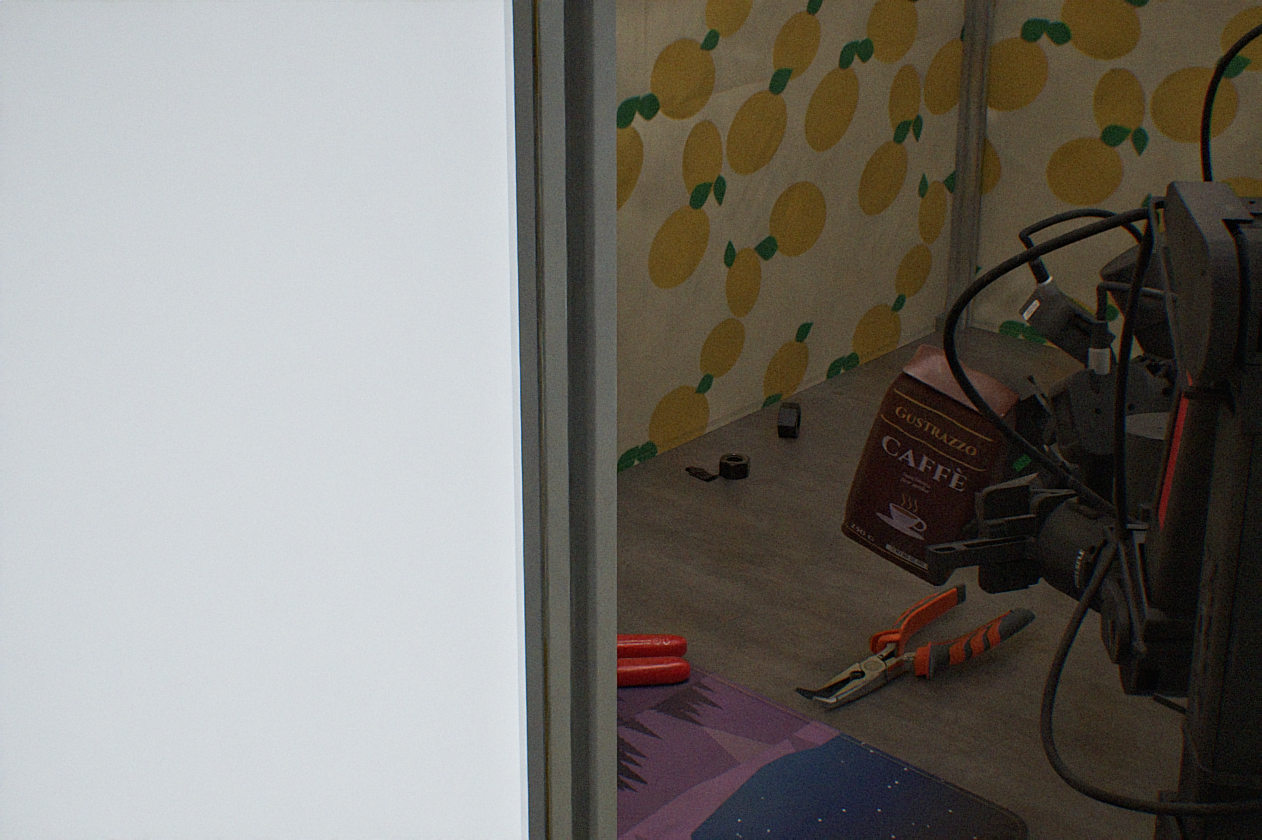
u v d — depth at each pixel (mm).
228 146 366
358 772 394
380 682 381
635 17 1559
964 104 1938
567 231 340
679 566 1516
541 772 364
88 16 383
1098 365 1079
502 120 318
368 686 383
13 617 467
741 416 1796
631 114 1583
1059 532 1099
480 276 331
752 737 1283
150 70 375
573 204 339
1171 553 912
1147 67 1825
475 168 325
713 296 1722
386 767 387
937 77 1903
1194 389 794
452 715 369
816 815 1201
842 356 1897
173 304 391
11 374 438
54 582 450
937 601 1417
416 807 384
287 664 399
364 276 351
